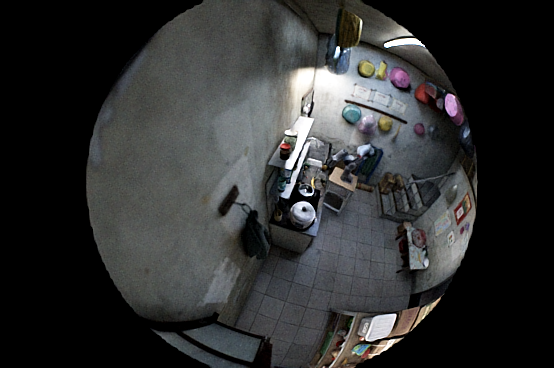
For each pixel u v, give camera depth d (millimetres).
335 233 2265
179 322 335
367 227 2322
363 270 1797
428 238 1540
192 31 160
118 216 156
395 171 2505
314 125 2548
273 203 1498
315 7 480
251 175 801
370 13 265
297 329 1250
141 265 208
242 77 443
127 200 182
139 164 203
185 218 381
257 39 403
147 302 182
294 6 462
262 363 204
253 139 700
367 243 2110
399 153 2213
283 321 1339
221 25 221
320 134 2636
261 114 697
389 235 2178
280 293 1623
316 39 1340
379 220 2413
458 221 850
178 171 322
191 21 127
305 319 1355
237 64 385
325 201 2720
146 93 161
